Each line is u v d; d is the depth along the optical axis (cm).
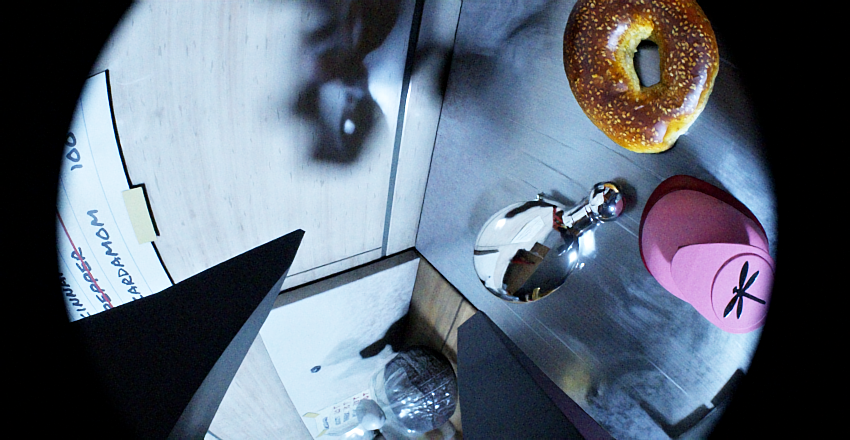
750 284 6.1
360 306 33.2
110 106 9.9
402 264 33.8
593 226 15.8
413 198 31.7
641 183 14.1
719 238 8.2
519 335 24.9
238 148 17.7
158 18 9.4
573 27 12.3
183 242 18.1
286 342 28.6
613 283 16.8
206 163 16.7
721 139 9.2
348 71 19.6
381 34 19.3
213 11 11.5
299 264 26.9
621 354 16.8
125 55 9.1
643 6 8.6
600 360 18.3
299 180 22.3
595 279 17.9
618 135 13.0
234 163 18.1
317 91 19.1
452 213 28.7
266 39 14.8
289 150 20.3
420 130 27.0
